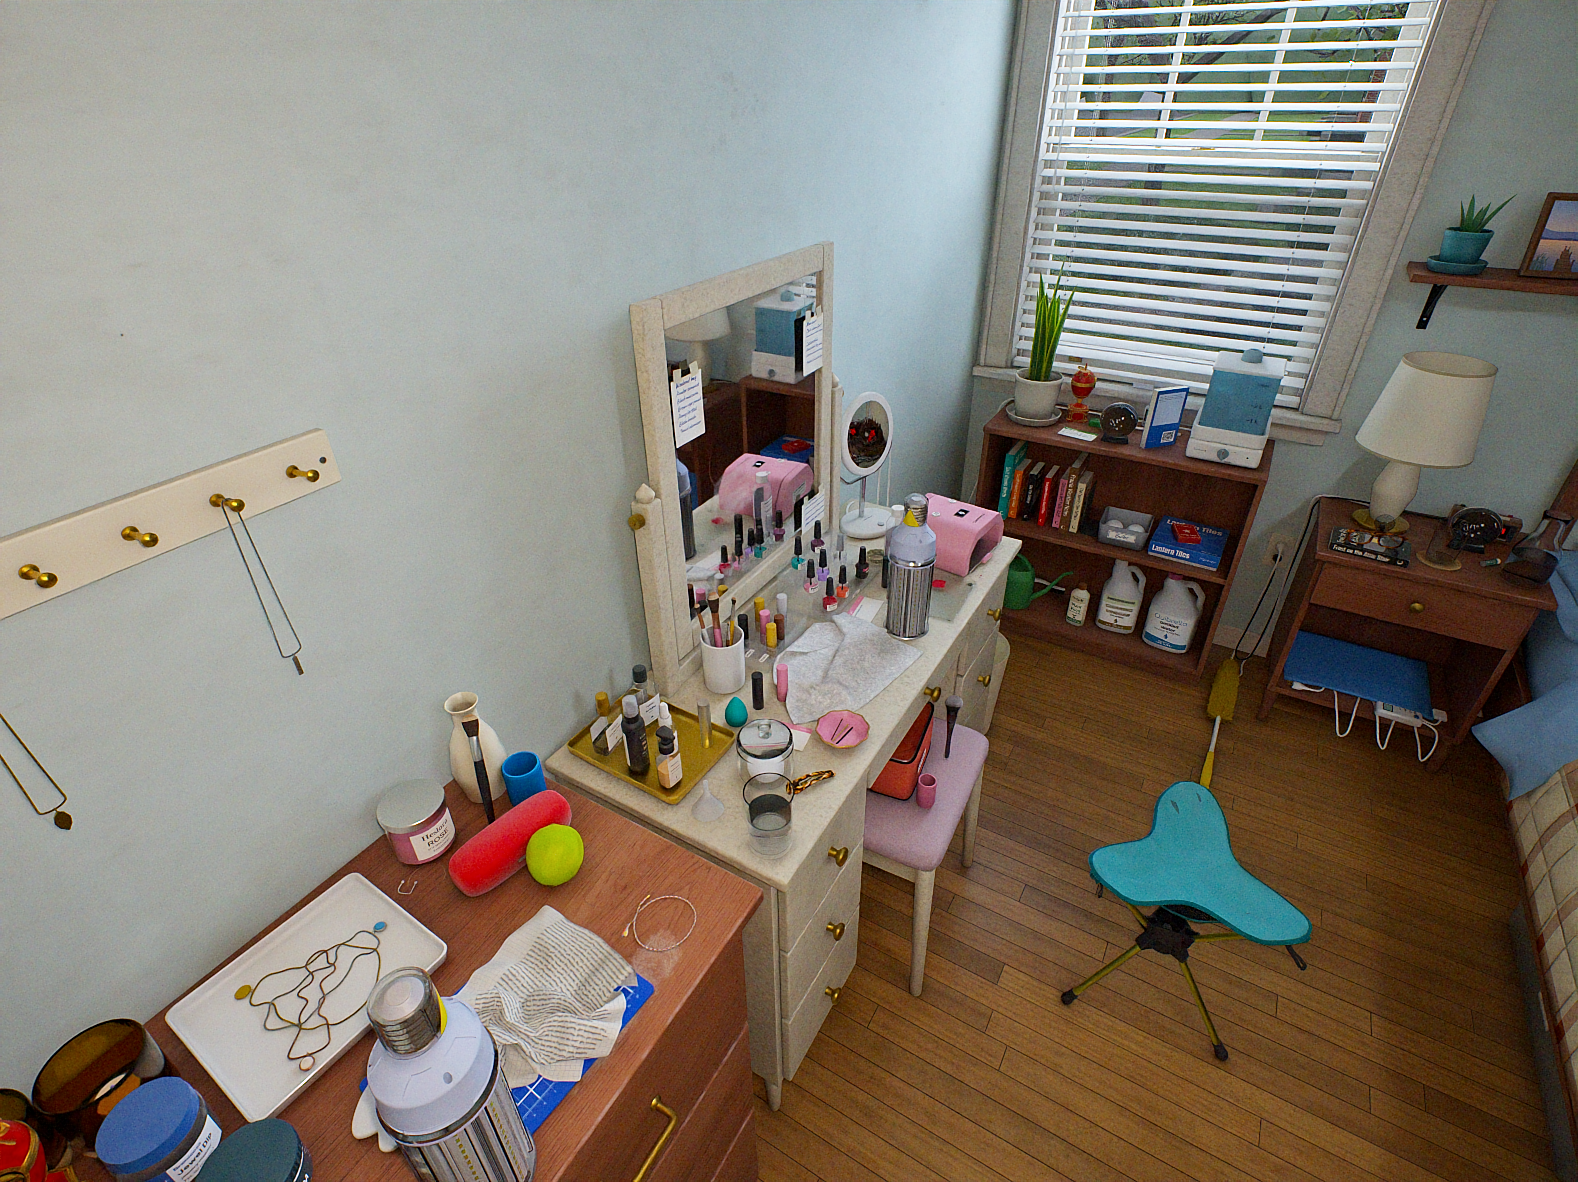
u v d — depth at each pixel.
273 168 0.742
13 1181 0.605
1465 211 1.947
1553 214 1.819
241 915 0.916
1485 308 2.011
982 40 2.073
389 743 1.032
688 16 1.147
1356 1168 1.446
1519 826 1.691
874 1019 1.684
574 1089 0.777
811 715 1.371
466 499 1.035
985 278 2.603
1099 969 1.773
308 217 0.780
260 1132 0.706
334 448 0.864
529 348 1.058
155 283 0.688
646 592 1.307
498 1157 0.658
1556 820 1.564
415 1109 0.572
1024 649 2.762
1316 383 2.257
